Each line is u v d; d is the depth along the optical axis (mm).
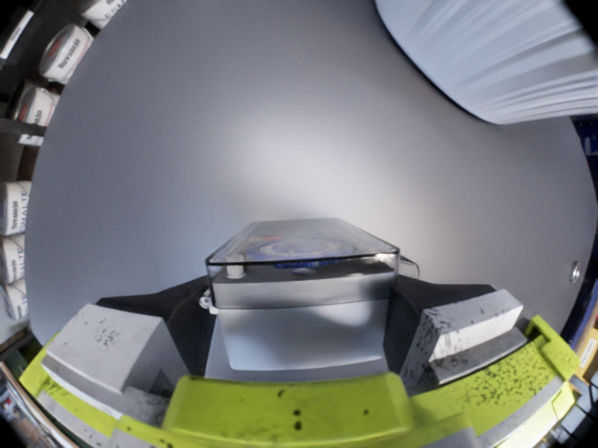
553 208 213
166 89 172
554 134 194
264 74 177
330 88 181
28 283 190
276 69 176
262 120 183
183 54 167
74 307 200
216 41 167
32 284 191
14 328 446
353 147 190
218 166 188
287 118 184
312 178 193
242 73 175
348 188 195
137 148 180
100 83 162
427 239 206
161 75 169
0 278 293
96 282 197
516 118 139
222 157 187
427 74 168
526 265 222
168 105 175
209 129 182
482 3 54
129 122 175
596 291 213
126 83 166
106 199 185
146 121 176
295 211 196
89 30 339
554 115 93
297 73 178
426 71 165
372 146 191
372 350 85
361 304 81
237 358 82
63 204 180
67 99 158
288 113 184
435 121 189
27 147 388
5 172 319
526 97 96
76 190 180
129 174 183
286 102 182
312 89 181
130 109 172
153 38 159
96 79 160
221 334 211
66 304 199
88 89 161
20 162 391
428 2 92
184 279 201
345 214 198
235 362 83
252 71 175
